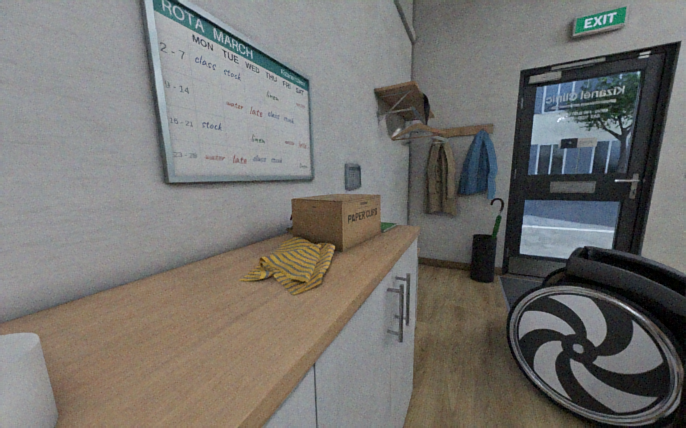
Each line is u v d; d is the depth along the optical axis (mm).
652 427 926
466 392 1227
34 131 396
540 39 2210
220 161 688
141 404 229
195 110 617
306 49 1022
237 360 282
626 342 1015
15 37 374
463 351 1514
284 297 430
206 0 634
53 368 276
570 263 1213
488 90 2450
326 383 371
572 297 1179
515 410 1128
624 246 2198
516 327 1323
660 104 1966
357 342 477
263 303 411
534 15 2205
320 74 1126
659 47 1923
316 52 1088
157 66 529
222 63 676
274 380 253
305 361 294
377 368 611
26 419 187
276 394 249
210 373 264
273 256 603
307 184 1084
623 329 1031
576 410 1072
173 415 217
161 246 573
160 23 538
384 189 2109
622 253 1281
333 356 387
